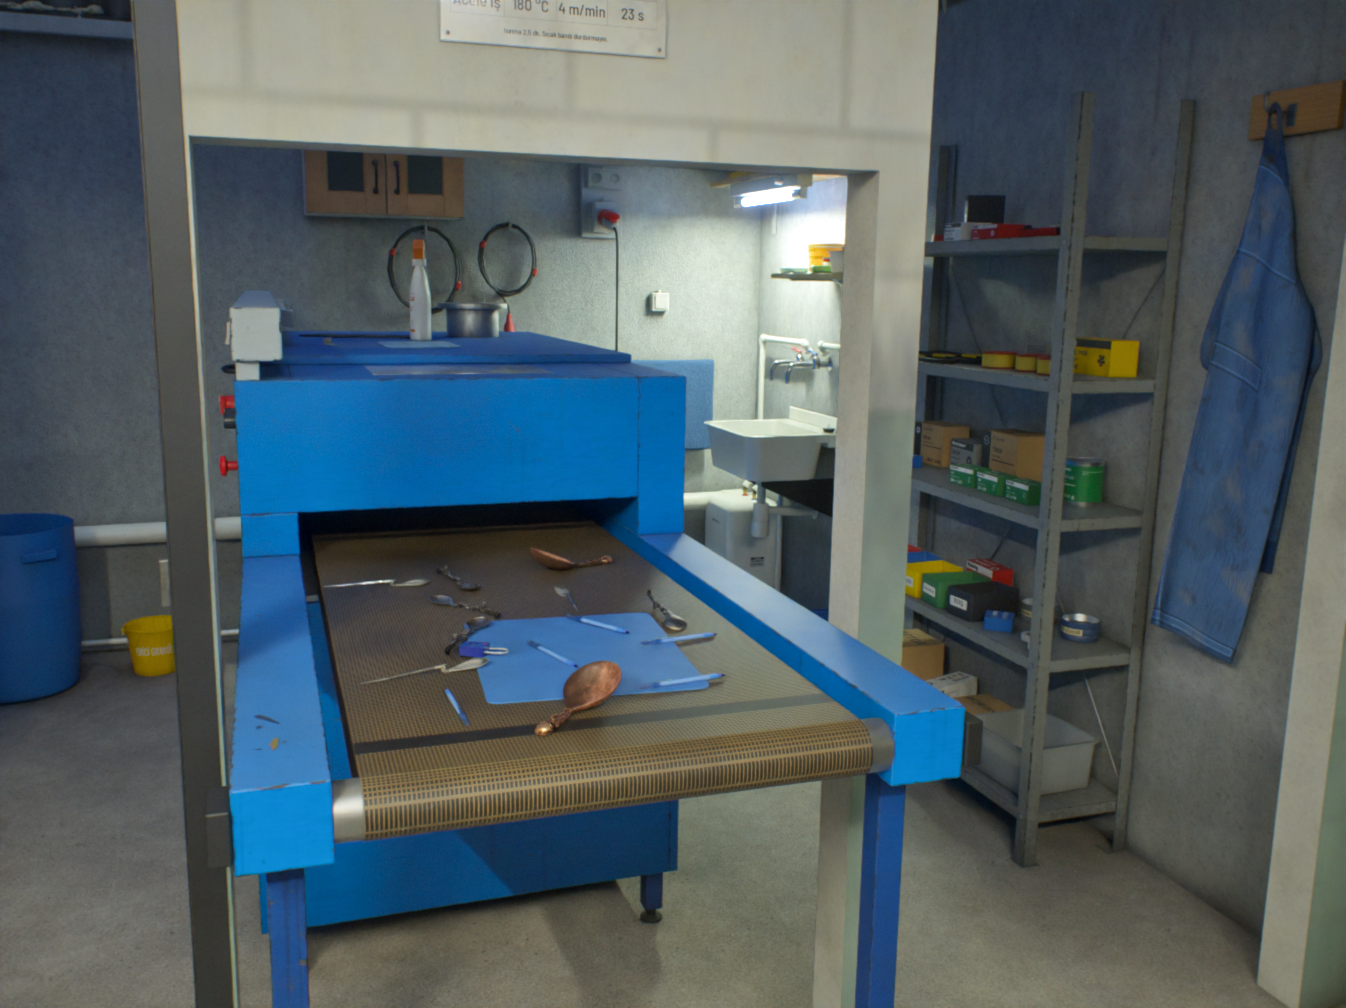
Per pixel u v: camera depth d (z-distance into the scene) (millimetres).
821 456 4500
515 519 2629
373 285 4487
